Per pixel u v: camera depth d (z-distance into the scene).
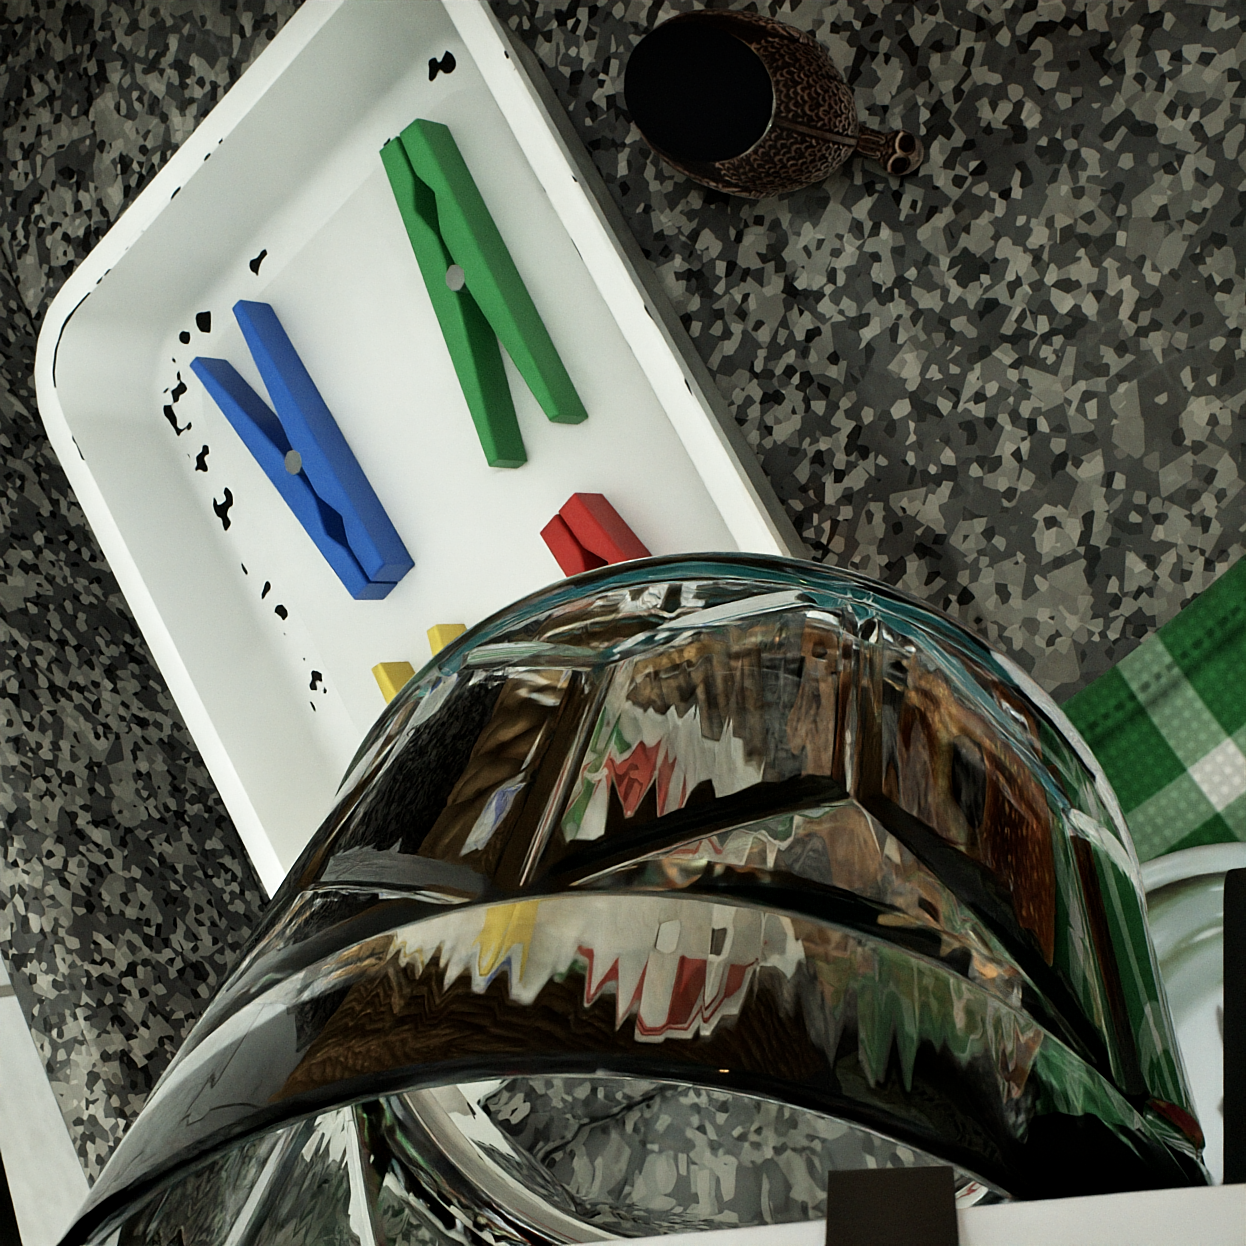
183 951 0.549
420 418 0.524
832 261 0.463
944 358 0.451
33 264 0.597
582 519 0.488
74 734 0.551
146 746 0.567
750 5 0.466
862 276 0.459
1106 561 0.437
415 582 0.531
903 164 0.439
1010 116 0.437
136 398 0.562
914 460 0.458
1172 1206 0.089
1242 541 0.421
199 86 0.556
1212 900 0.417
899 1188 0.091
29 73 0.589
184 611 0.543
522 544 0.512
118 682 0.569
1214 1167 0.429
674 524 0.488
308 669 0.551
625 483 0.494
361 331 0.531
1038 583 0.445
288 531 0.552
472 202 0.502
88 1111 0.520
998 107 0.438
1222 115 0.414
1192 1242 0.087
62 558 0.572
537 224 0.499
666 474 0.487
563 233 0.495
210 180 0.518
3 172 0.599
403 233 0.520
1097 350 0.433
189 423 0.564
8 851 0.526
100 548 0.583
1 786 0.529
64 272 0.591
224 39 0.550
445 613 0.527
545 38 0.496
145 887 0.548
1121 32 0.423
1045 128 0.433
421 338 0.521
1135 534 0.433
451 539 0.523
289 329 0.544
